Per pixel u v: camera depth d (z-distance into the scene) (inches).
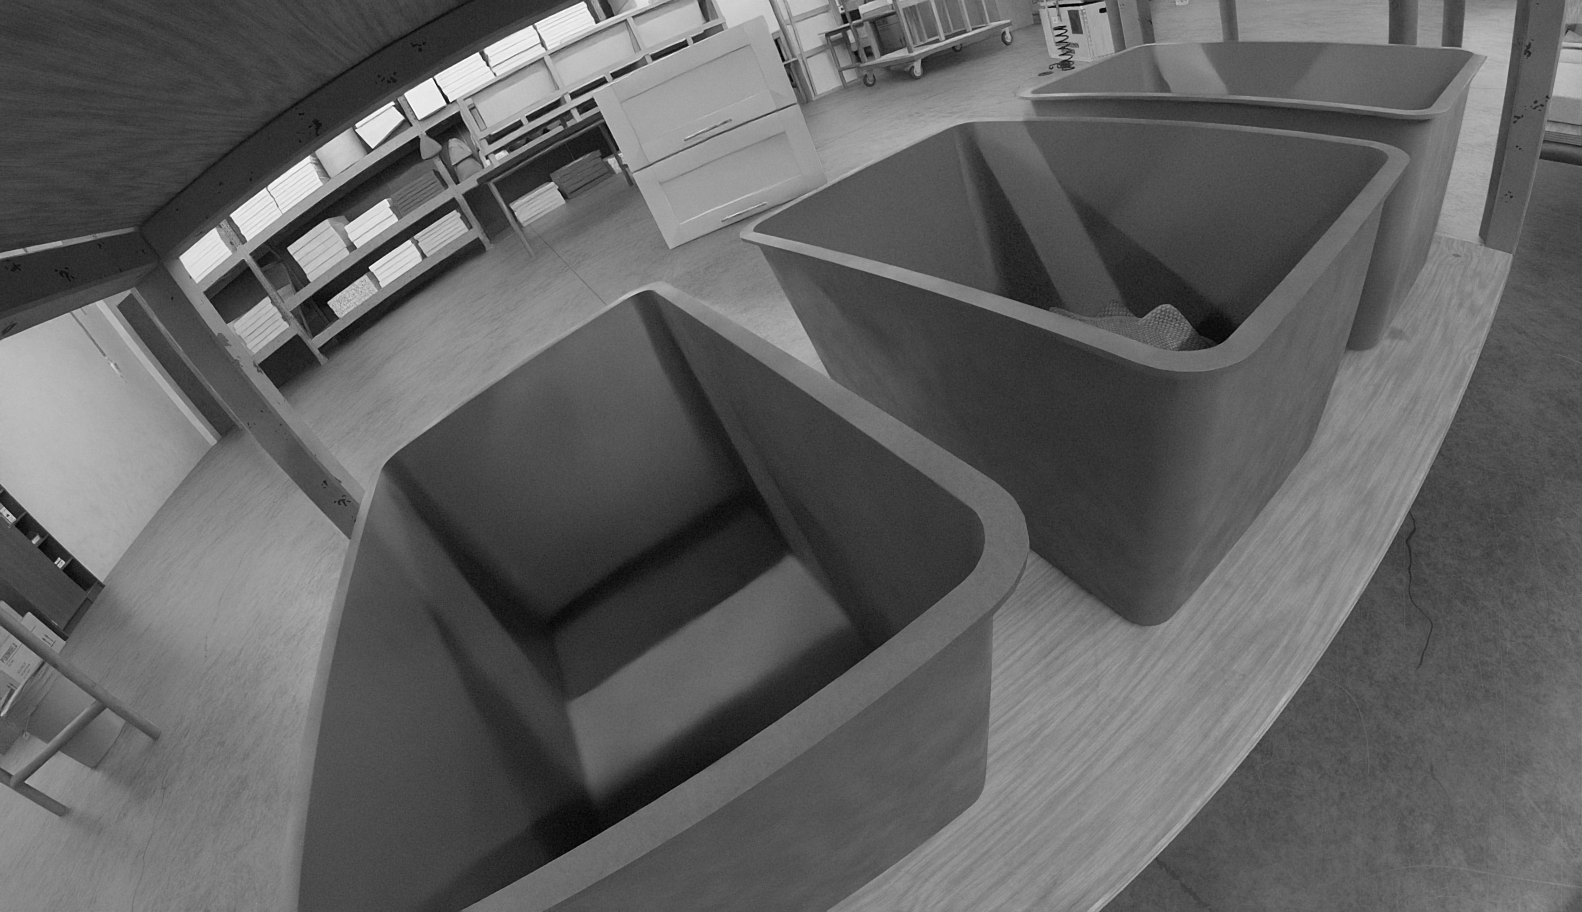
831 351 23.33
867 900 12.40
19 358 142.24
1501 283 15.86
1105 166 19.35
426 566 18.21
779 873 9.21
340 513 21.25
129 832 35.55
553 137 153.16
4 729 70.90
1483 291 16.16
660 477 24.95
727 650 20.23
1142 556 12.58
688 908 8.31
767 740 6.38
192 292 15.95
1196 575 13.71
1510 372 19.97
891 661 6.58
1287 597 13.22
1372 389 16.27
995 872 11.78
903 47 191.86
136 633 80.13
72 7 4.36
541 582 24.31
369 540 15.81
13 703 43.32
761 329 59.53
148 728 46.25
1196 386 8.56
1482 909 8.72
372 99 16.09
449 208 280.94
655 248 105.90
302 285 249.12
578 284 109.39
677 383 23.71
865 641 18.33
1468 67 11.94
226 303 241.73
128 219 12.51
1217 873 14.24
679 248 98.57
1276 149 13.16
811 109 185.87
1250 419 10.32
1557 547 13.79
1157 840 10.67
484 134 147.30
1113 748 12.80
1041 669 15.35
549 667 21.89
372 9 12.16
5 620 34.30
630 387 23.03
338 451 98.11
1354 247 10.23
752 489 23.79
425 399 95.28
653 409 23.76
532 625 23.23
